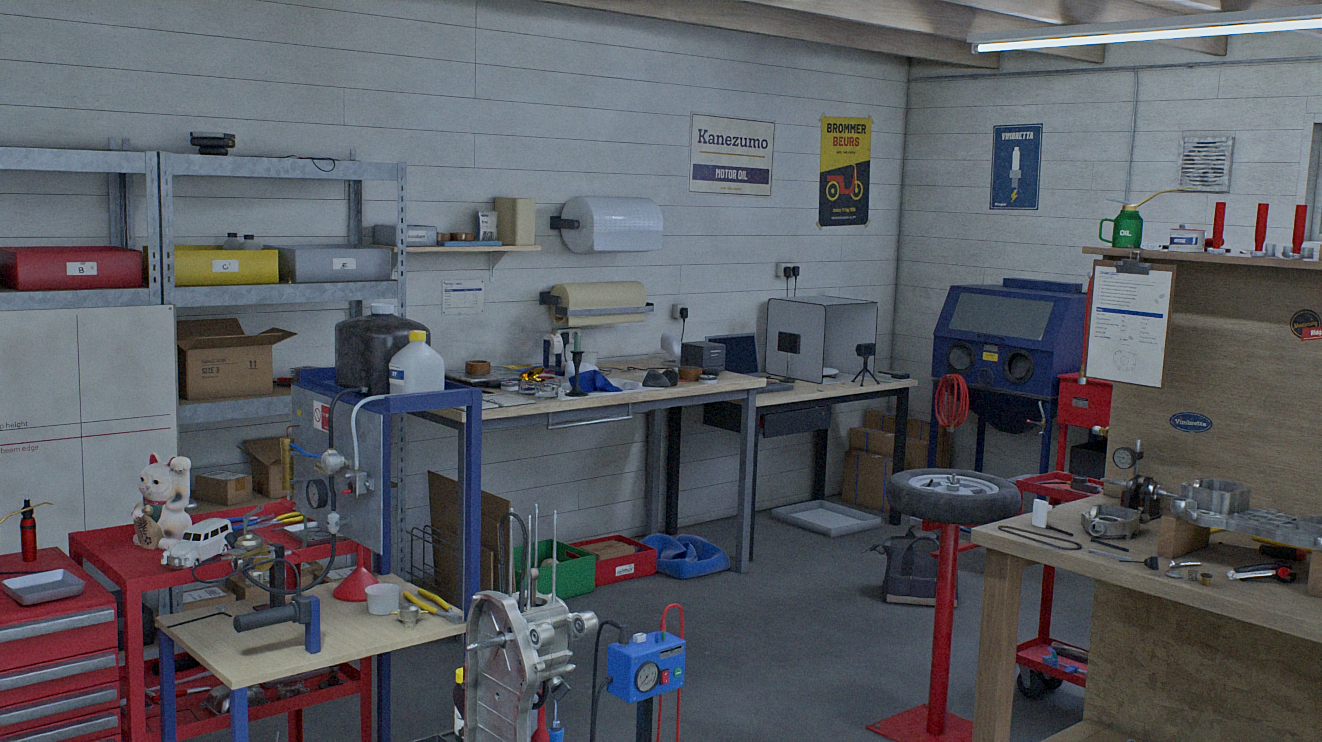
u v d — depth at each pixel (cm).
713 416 595.6
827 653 464.9
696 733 393.3
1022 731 402.7
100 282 394.7
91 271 392.4
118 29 420.7
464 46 509.3
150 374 401.9
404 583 286.5
